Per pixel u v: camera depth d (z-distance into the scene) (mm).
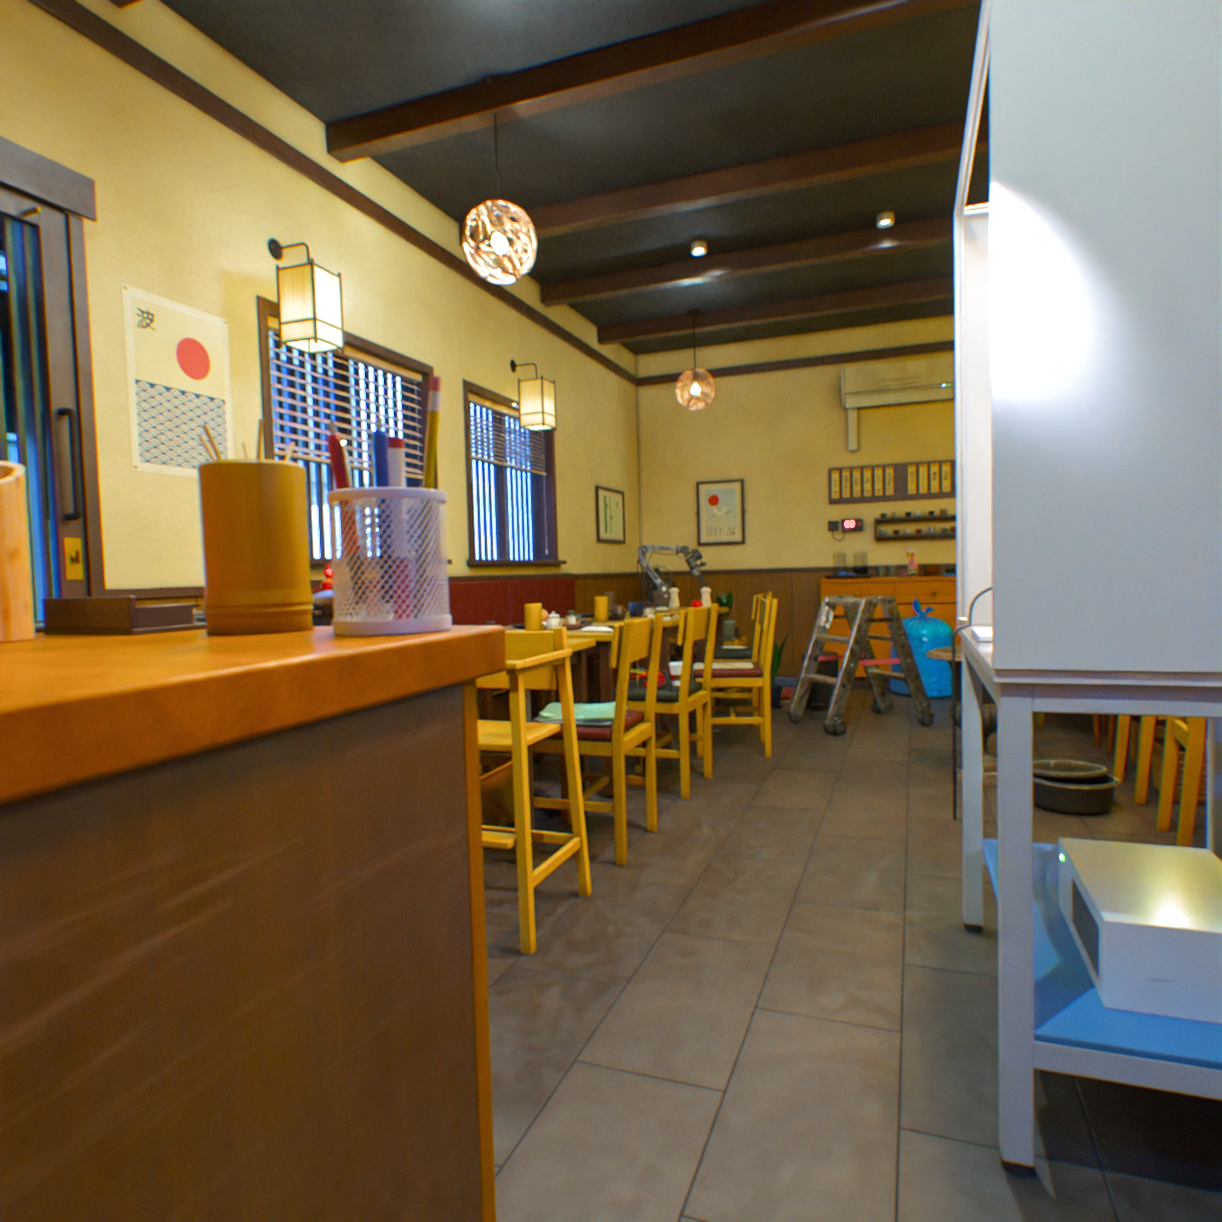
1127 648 1147
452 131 3300
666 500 7243
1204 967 1245
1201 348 1097
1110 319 1132
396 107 3308
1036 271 1161
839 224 4590
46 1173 293
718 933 2117
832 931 2110
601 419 6460
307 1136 419
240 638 549
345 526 547
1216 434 1097
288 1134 406
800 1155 1311
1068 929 1574
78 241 2350
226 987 371
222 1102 368
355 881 456
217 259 2897
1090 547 1156
